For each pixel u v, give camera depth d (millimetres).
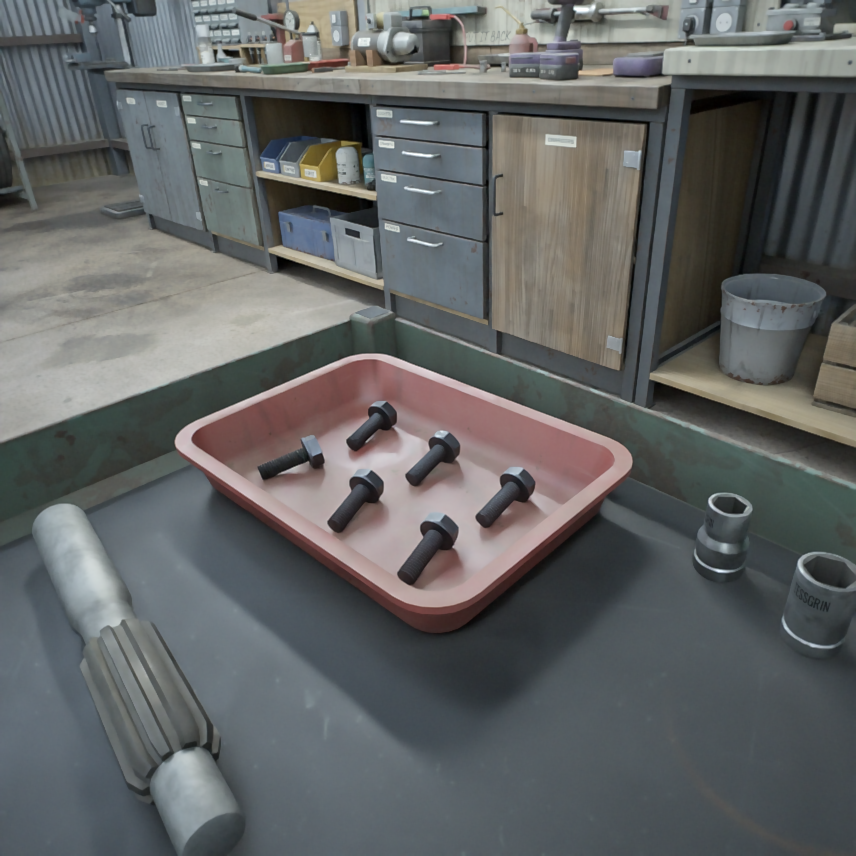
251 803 248
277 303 3203
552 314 2294
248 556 366
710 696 279
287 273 3593
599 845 231
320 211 3429
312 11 3606
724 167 2161
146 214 4935
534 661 298
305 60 3223
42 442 406
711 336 2401
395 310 2989
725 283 2065
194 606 336
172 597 342
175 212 4127
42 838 241
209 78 3263
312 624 322
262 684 294
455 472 419
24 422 2302
